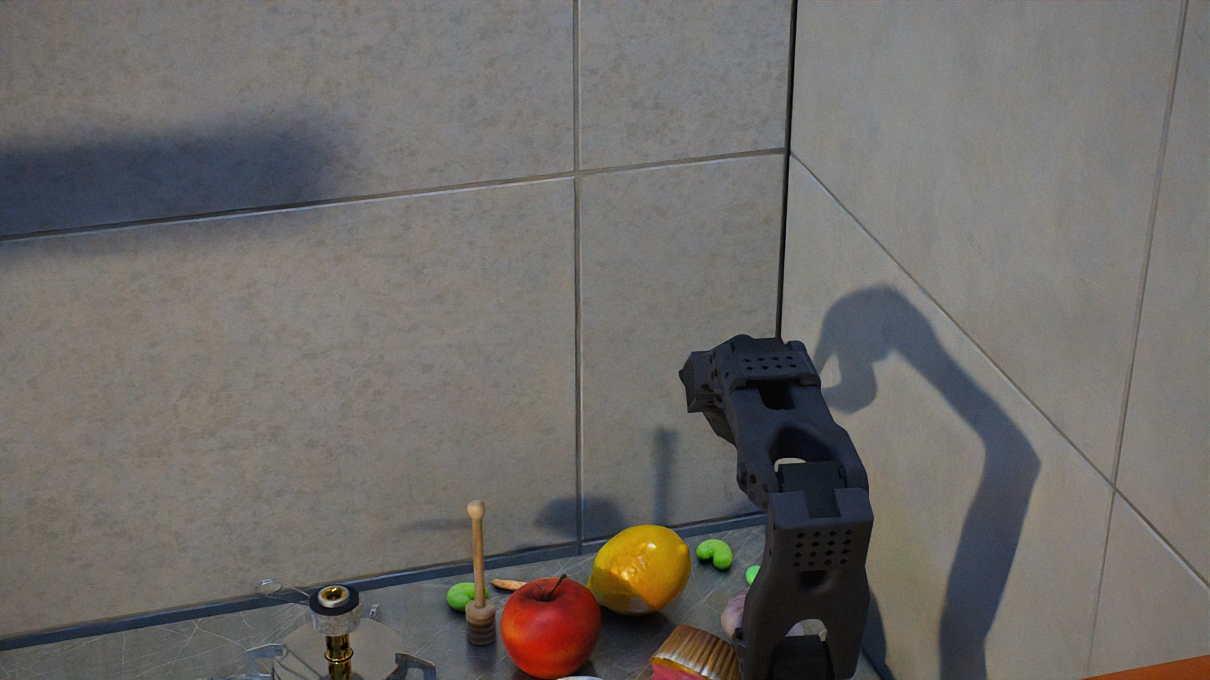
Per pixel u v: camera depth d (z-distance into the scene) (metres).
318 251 1.304
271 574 1.410
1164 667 0.658
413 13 1.246
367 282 1.325
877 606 1.324
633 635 1.343
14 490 1.322
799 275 1.382
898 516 1.267
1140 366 0.949
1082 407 1.010
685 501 1.486
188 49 1.216
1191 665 0.658
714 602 1.377
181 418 1.332
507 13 1.264
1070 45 0.972
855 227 1.271
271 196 1.276
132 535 1.363
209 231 1.275
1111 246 0.960
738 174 1.367
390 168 1.291
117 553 1.367
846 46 1.245
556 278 1.365
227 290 1.298
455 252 1.333
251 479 1.370
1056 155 1.000
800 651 1.085
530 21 1.271
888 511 1.282
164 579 1.387
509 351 1.381
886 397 1.259
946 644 1.221
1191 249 0.892
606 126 1.321
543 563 1.417
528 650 1.273
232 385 1.332
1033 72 1.012
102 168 1.236
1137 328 0.949
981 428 1.129
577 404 1.420
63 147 1.222
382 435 1.383
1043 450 1.058
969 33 1.076
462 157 1.302
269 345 1.326
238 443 1.354
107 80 1.211
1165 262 0.914
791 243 1.389
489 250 1.340
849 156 1.265
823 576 1.037
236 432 1.349
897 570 1.281
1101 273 0.972
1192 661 0.661
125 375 1.306
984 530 1.144
